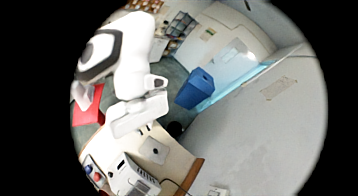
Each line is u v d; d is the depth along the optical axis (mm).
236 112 576
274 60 592
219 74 1977
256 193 67
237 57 1478
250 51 1208
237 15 661
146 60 97
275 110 248
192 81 1090
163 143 345
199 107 2071
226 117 645
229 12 672
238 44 1247
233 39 1294
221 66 1820
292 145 82
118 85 73
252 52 1273
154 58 1465
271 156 133
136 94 104
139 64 84
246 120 403
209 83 1252
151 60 1443
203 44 1730
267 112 294
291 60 215
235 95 918
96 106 155
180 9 598
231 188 140
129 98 104
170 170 286
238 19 762
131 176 103
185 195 192
